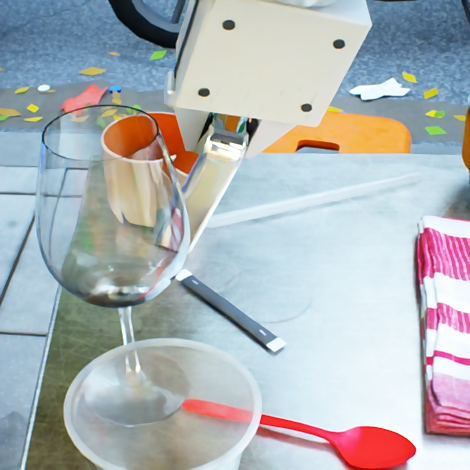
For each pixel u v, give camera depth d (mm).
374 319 613
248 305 625
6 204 1603
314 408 547
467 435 527
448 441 523
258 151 501
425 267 628
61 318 614
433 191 740
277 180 753
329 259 667
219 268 658
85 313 618
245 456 516
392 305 625
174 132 710
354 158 782
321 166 771
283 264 662
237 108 436
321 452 518
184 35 440
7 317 1357
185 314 618
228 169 472
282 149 1181
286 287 641
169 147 724
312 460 513
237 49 401
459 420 515
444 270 630
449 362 558
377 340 596
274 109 438
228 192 738
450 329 582
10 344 1308
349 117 1248
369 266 660
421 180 754
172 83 455
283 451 519
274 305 625
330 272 654
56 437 527
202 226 506
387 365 577
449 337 576
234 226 700
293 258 668
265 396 555
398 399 552
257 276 651
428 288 613
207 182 480
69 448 520
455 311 600
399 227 699
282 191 740
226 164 470
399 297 631
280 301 629
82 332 602
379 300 629
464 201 729
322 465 510
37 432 529
